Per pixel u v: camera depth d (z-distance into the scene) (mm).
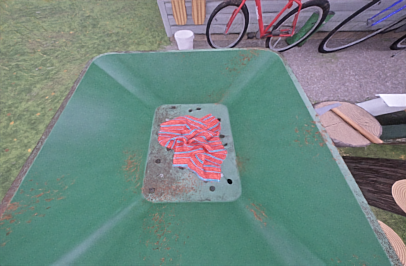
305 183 208
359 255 146
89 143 260
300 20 1183
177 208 325
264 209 279
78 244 214
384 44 1308
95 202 251
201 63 336
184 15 1113
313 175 198
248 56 319
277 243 223
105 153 287
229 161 401
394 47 1212
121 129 339
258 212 286
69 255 200
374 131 515
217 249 220
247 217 288
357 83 1062
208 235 247
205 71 361
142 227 269
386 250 130
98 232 242
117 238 244
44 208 187
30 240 171
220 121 471
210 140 422
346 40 1361
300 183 215
